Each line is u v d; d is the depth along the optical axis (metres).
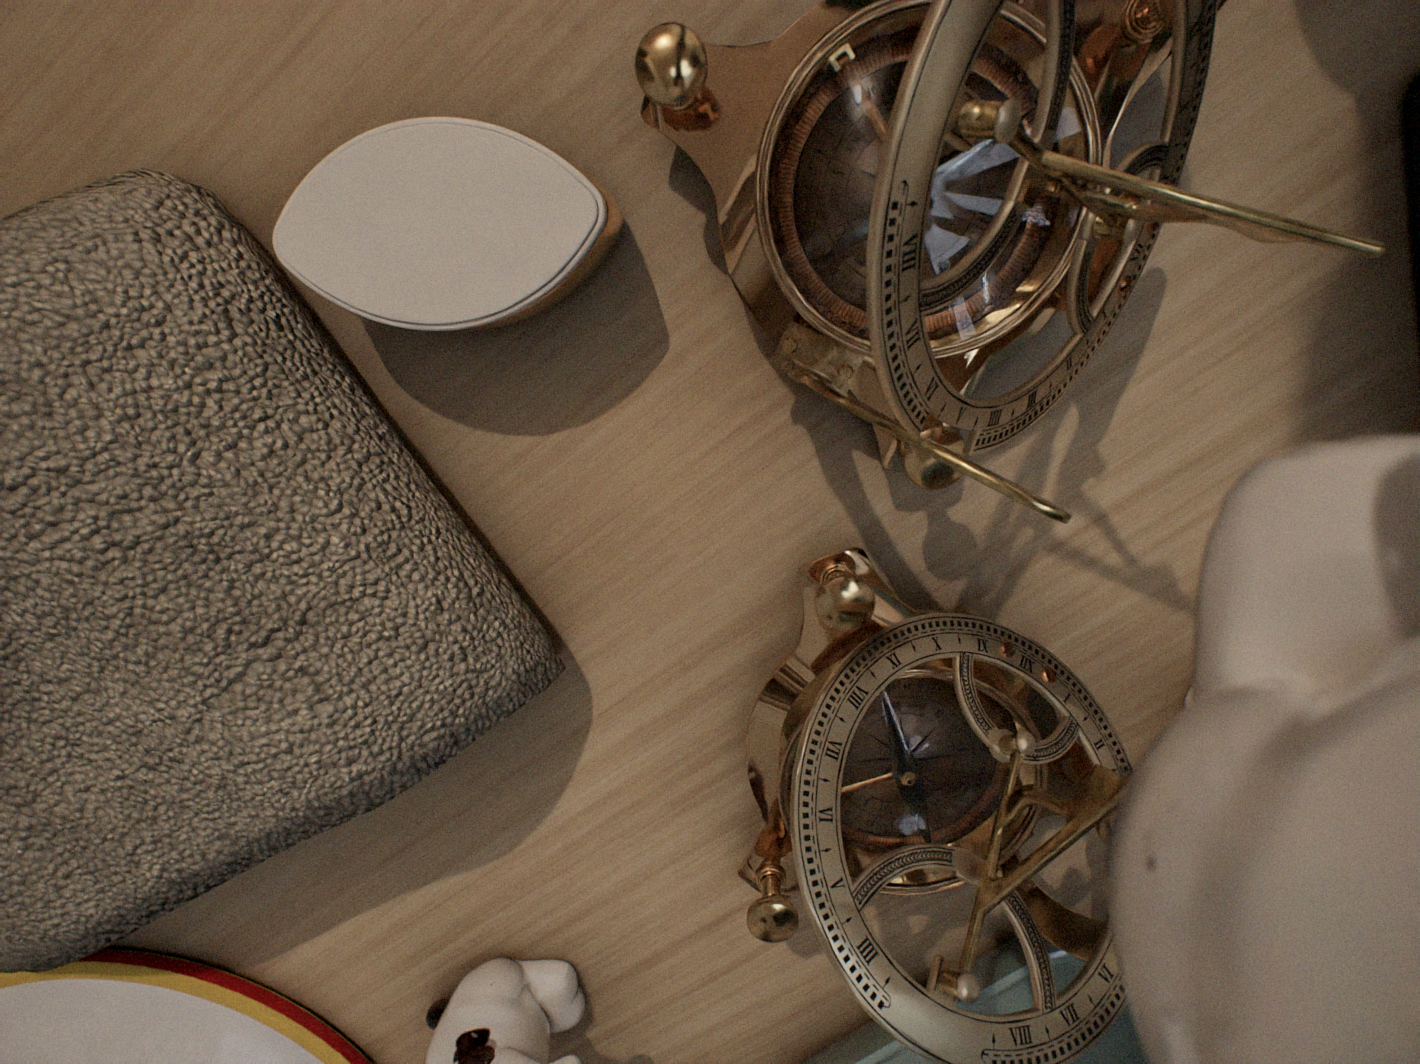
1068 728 0.188
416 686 0.193
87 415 0.164
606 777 0.245
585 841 0.253
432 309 0.175
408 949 0.271
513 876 0.258
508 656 0.203
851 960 0.150
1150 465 0.206
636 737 0.239
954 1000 0.154
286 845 0.205
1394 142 0.181
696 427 0.209
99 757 0.196
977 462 0.208
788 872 0.236
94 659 0.183
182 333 0.170
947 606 0.221
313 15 0.183
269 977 0.277
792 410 0.206
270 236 0.199
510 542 0.222
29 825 0.205
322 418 0.184
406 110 0.188
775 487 0.213
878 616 0.209
